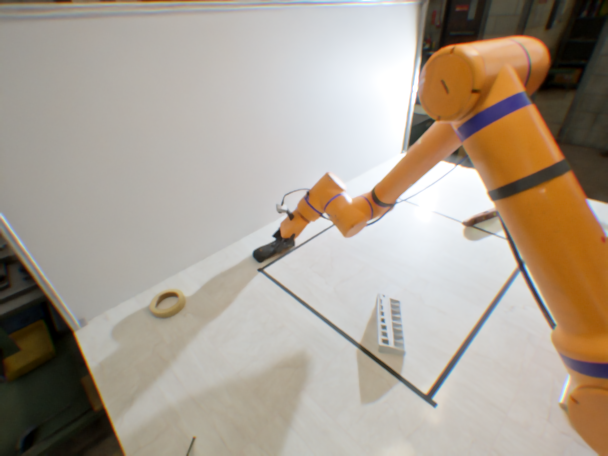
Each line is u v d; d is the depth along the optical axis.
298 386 0.767
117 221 0.919
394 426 0.683
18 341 1.594
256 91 1.079
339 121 1.447
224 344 0.876
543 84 6.645
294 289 1.040
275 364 0.818
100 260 0.928
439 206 1.432
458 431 0.669
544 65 0.556
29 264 0.793
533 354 0.807
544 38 5.459
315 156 1.423
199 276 1.116
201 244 1.164
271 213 1.363
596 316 0.468
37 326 1.647
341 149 1.538
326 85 1.301
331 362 0.815
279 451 0.654
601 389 0.472
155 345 0.884
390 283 1.042
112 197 0.884
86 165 0.810
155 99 0.865
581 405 0.503
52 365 1.475
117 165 0.862
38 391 1.372
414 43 1.628
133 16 0.760
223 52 0.948
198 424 0.705
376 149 1.763
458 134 0.560
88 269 0.913
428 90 0.549
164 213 1.013
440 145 0.762
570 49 6.314
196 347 0.873
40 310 1.703
